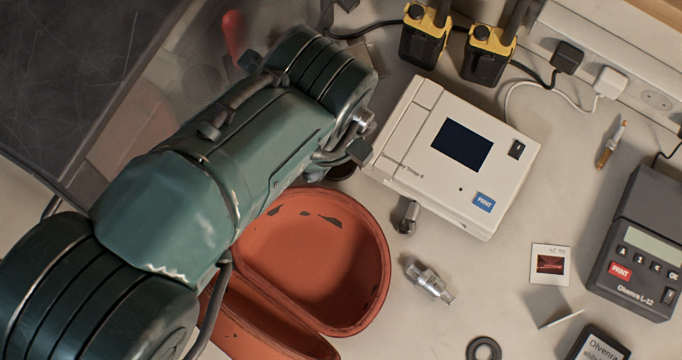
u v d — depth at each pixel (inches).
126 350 14.84
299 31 22.00
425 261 42.40
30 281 15.13
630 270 40.46
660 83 38.84
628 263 40.67
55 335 14.91
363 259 41.99
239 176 17.77
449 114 41.79
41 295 15.07
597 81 39.74
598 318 41.70
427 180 40.89
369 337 41.38
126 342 14.90
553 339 41.42
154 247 16.17
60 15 26.05
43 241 15.57
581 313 41.77
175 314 15.66
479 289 42.06
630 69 39.00
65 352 14.86
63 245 15.66
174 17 26.26
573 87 44.95
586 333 40.57
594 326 40.78
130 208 16.43
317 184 43.39
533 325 41.60
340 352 41.17
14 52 25.71
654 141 44.20
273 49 21.63
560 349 41.29
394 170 41.01
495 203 40.63
